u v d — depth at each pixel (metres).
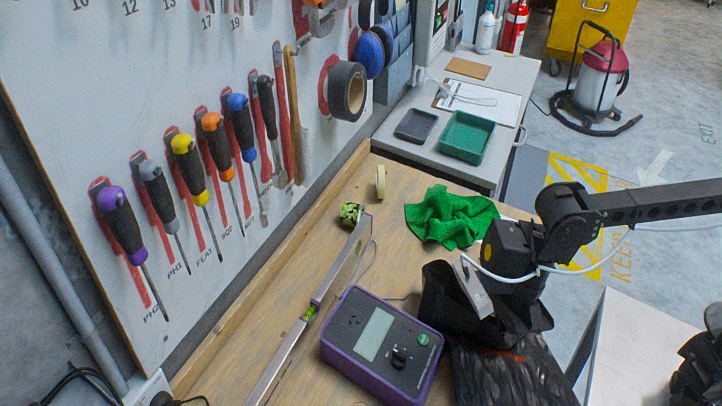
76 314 0.555
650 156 2.953
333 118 1.045
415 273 1.014
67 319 0.566
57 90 0.450
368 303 0.881
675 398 0.928
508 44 3.271
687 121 3.274
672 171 2.834
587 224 0.585
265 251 0.978
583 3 3.317
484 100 1.548
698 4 5.144
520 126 1.597
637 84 3.700
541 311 0.712
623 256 2.307
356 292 0.900
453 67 1.739
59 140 0.465
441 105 1.523
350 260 1.002
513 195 2.654
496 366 0.790
